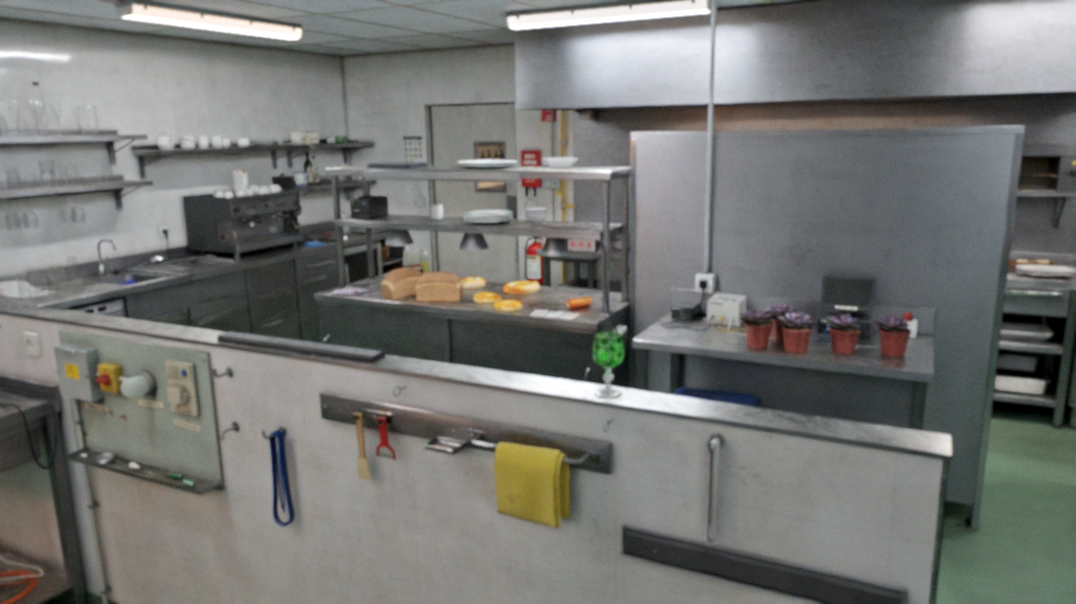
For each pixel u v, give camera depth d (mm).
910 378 2955
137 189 5554
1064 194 4666
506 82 6613
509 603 2082
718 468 1713
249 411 2396
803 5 4551
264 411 2365
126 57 5403
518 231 4033
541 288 4564
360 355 2182
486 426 1981
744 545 1741
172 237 5842
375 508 2236
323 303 4532
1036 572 3201
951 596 3048
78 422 2771
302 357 2241
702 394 3753
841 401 3681
